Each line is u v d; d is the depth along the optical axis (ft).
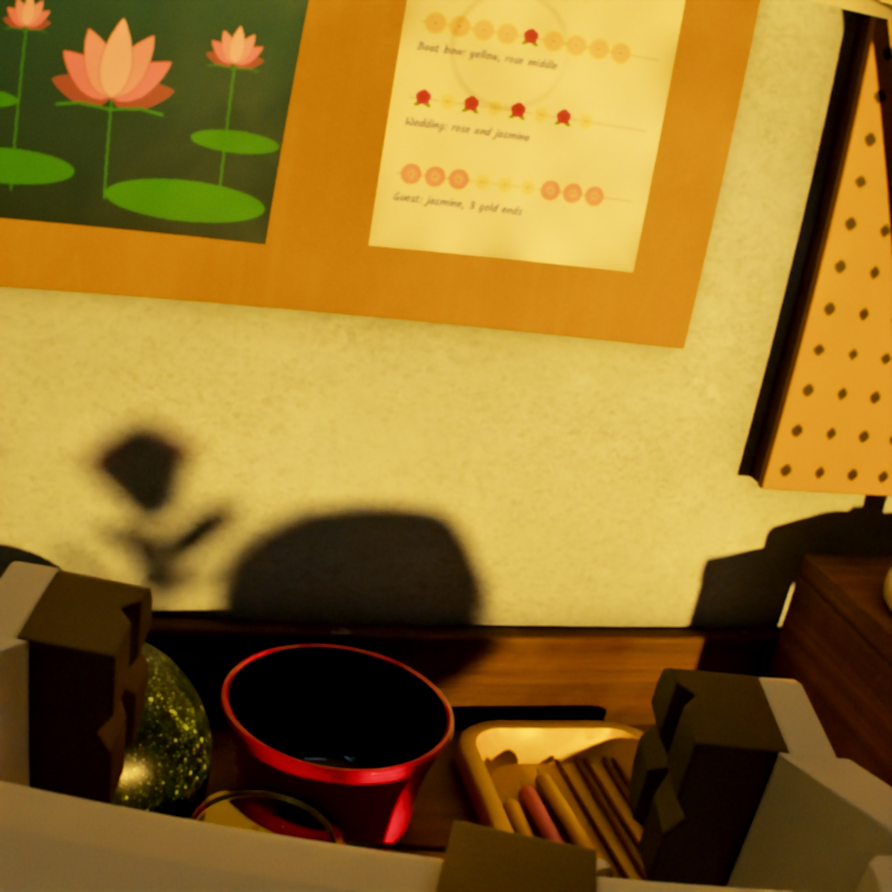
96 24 1.810
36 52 1.801
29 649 0.348
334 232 2.054
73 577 0.388
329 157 2.001
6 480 2.100
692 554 2.553
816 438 2.433
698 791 0.368
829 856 0.342
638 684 2.585
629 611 2.567
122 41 1.833
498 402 2.296
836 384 2.396
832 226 2.253
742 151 2.225
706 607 2.619
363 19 1.923
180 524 2.223
